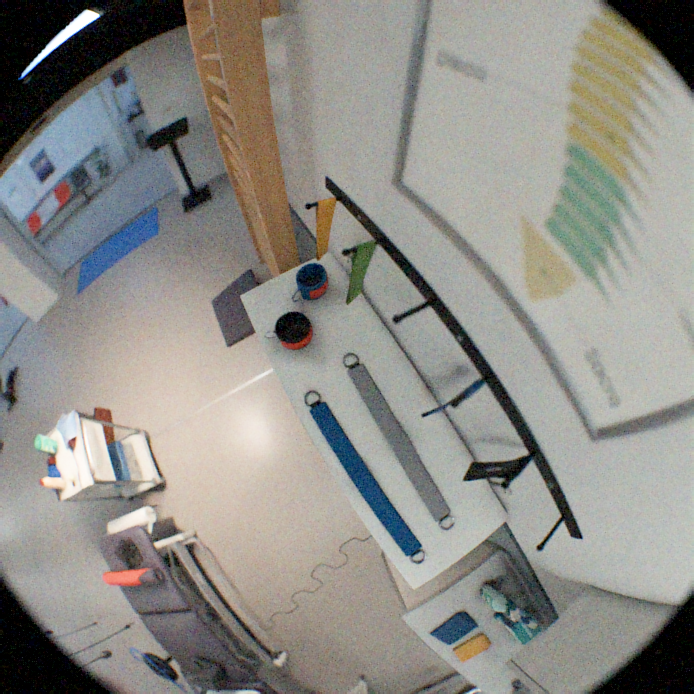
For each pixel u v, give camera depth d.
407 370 0.752
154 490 1.527
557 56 0.079
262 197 0.850
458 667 0.477
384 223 0.547
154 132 1.742
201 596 1.199
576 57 0.064
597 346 0.221
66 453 0.846
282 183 0.844
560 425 0.332
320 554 1.456
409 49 0.203
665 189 0.074
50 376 1.780
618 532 0.212
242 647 0.923
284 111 0.630
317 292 0.791
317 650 1.069
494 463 0.498
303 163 0.743
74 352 1.923
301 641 1.106
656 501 0.140
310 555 1.449
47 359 1.856
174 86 1.506
